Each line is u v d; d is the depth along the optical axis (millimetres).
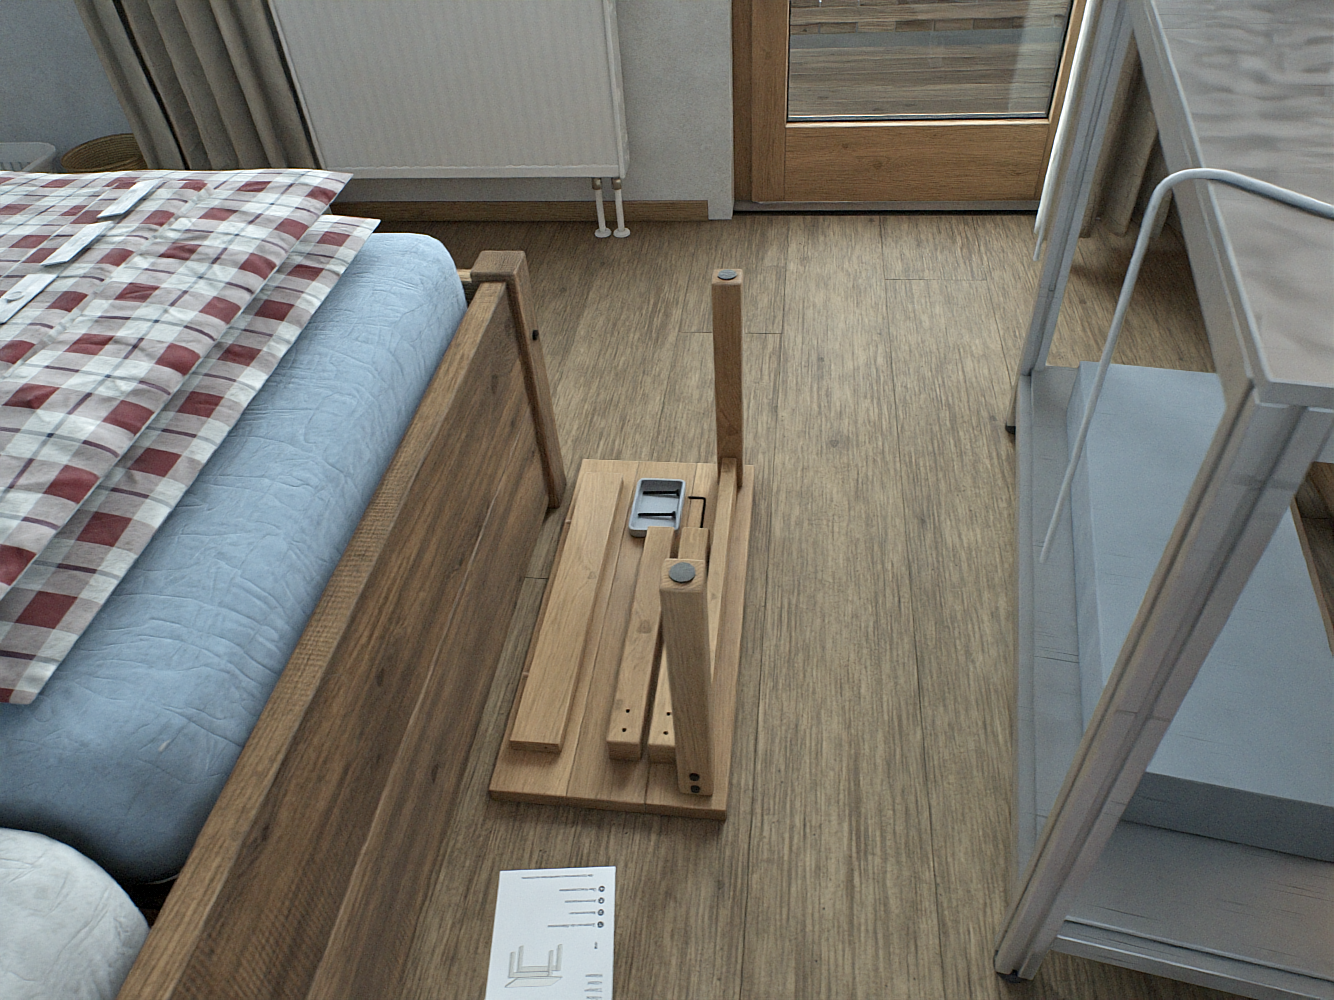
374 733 989
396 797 1053
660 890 1175
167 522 909
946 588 1500
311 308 1119
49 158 2419
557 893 1180
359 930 972
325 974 902
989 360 1936
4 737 742
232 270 1031
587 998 1087
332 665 891
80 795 725
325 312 1177
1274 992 930
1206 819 1004
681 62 2206
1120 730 724
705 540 1512
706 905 1157
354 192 2549
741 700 1372
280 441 994
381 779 1011
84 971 662
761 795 1260
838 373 1938
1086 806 802
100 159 2496
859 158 2383
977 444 1748
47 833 756
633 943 1130
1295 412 516
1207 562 592
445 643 1185
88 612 783
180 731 767
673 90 2252
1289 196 630
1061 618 1256
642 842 1222
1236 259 588
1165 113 835
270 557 896
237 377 1005
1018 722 1159
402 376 1158
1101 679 1073
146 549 883
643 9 2137
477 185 2488
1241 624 1107
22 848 678
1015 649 1263
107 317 952
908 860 1182
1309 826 966
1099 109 1348
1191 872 1000
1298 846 993
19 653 749
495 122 2242
